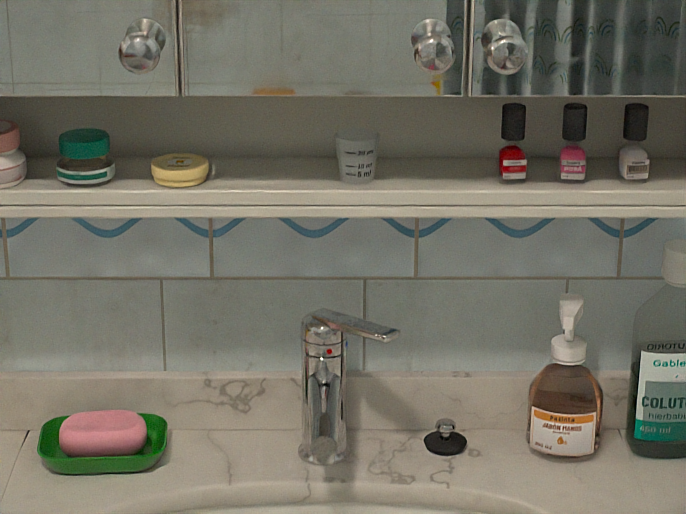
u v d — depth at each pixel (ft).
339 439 5.043
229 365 5.228
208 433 5.238
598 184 4.693
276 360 5.223
